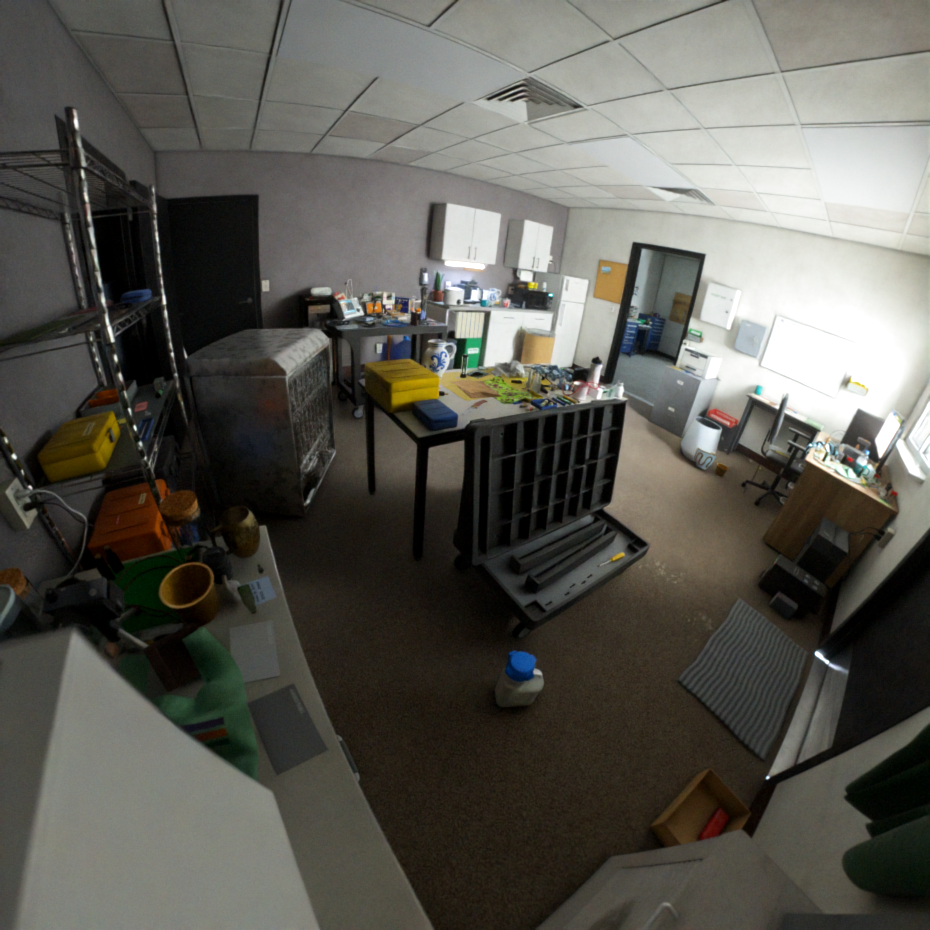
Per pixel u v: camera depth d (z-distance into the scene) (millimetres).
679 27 747
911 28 406
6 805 72
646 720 1175
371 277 3906
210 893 148
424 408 1548
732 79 916
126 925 81
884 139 830
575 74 1225
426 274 4163
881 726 564
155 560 766
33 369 711
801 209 1930
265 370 1589
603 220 4339
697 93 1101
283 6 800
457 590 1747
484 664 1406
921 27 390
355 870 338
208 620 650
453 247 3909
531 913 626
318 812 402
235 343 1795
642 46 904
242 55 1075
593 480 1917
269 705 539
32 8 467
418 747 1079
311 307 3391
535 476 1675
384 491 2387
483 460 1443
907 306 1815
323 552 1862
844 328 2329
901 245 1647
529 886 691
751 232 2810
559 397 1985
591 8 768
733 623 1580
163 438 1426
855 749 599
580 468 1830
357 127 2202
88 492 992
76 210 826
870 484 1639
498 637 1529
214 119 1722
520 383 2162
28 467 653
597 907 523
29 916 52
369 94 1635
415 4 845
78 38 705
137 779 148
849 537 1565
